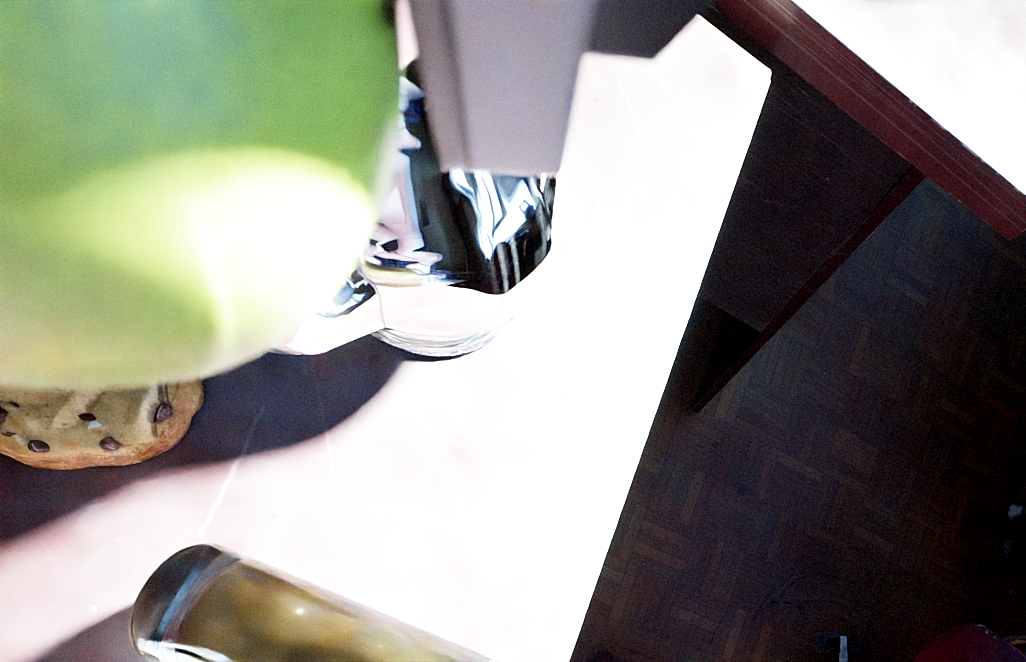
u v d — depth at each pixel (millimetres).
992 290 1348
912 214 1268
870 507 1276
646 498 1114
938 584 1346
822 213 624
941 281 1302
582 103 307
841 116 523
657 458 1117
